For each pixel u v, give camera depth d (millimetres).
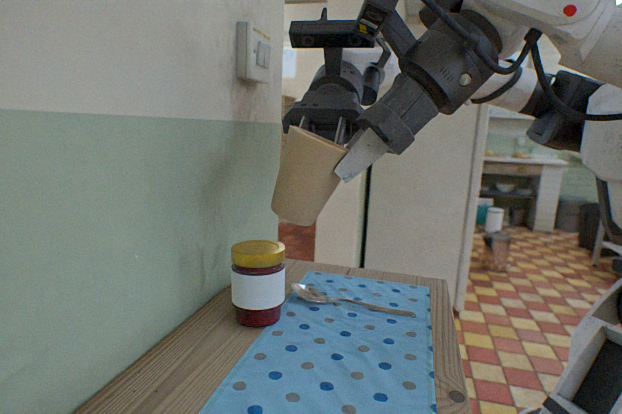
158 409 381
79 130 354
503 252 3304
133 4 405
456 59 409
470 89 429
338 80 608
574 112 428
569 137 818
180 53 490
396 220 2491
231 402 394
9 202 298
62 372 360
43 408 344
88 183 369
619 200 700
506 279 3195
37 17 307
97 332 397
